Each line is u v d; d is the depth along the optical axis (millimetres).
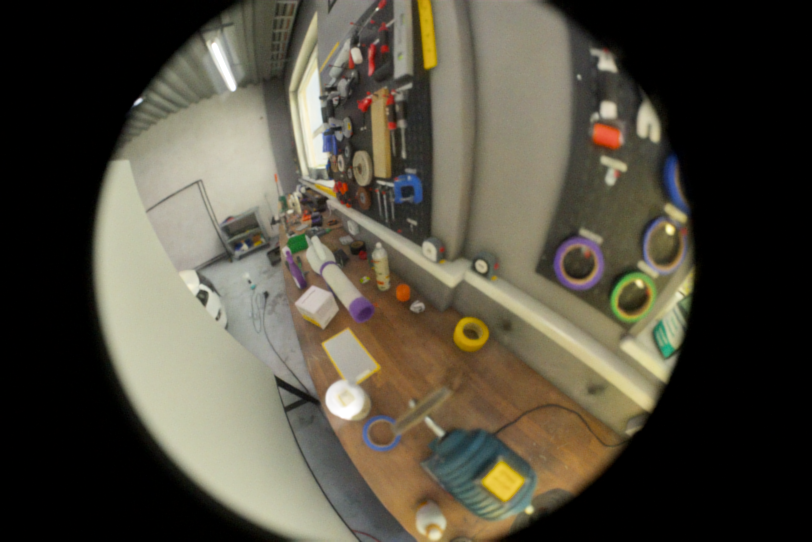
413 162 486
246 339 1514
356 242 1161
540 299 371
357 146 716
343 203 1058
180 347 206
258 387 466
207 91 1210
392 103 397
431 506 137
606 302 201
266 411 405
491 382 433
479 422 337
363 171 708
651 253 100
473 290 587
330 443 798
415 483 216
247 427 261
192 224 2362
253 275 2548
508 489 82
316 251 749
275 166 3131
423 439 323
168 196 1562
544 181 272
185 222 2221
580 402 257
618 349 173
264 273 2580
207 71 758
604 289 203
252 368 511
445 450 196
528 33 103
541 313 344
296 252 1200
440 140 390
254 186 3037
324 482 530
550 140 220
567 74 112
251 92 1932
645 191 88
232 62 944
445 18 159
